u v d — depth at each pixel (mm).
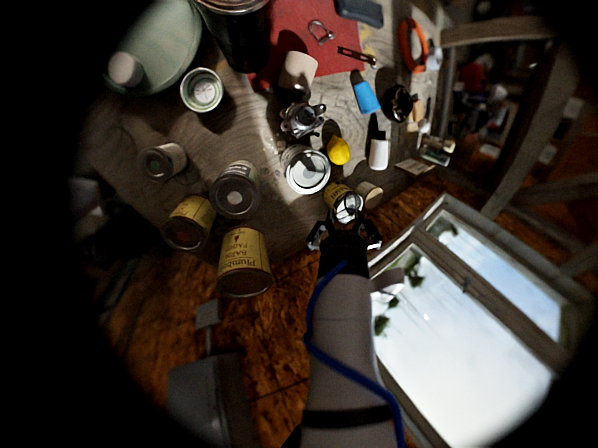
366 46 237
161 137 115
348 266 138
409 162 647
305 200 457
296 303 401
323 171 302
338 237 199
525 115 294
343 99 322
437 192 804
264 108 232
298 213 469
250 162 282
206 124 172
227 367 155
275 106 244
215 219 288
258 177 278
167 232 134
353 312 96
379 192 545
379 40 235
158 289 328
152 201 143
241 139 240
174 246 149
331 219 257
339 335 77
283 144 312
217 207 190
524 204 410
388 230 630
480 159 1231
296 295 427
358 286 120
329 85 277
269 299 409
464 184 774
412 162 645
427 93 473
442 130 714
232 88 165
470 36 188
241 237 313
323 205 519
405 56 291
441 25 849
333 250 160
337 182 473
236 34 59
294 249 564
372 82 326
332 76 263
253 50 101
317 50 200
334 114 338
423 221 727
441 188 834
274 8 93
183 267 492
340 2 115
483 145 1828
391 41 247
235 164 230
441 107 587
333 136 348
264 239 404
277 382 176
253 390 140
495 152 1787
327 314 95
